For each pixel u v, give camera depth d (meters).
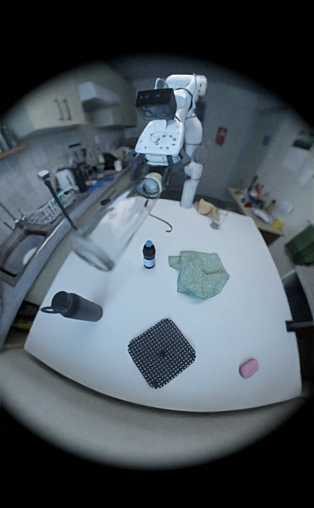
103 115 0.907
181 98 0.118
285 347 0.302
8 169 0.443
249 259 0.568
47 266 0.546
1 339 0.259
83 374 0.291
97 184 0.928
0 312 0.295
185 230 0.686
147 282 0.499
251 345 0.334
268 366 0.276
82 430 0.142
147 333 0.375
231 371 0.292
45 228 0.595
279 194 0.887
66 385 0.300
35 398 0.172
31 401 0.155
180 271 0.505
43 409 0.152
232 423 0.201
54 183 0.874
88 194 0.826
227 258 0.571
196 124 0.362
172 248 0.605
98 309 0.386
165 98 0.101
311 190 0.516
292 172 0.670
